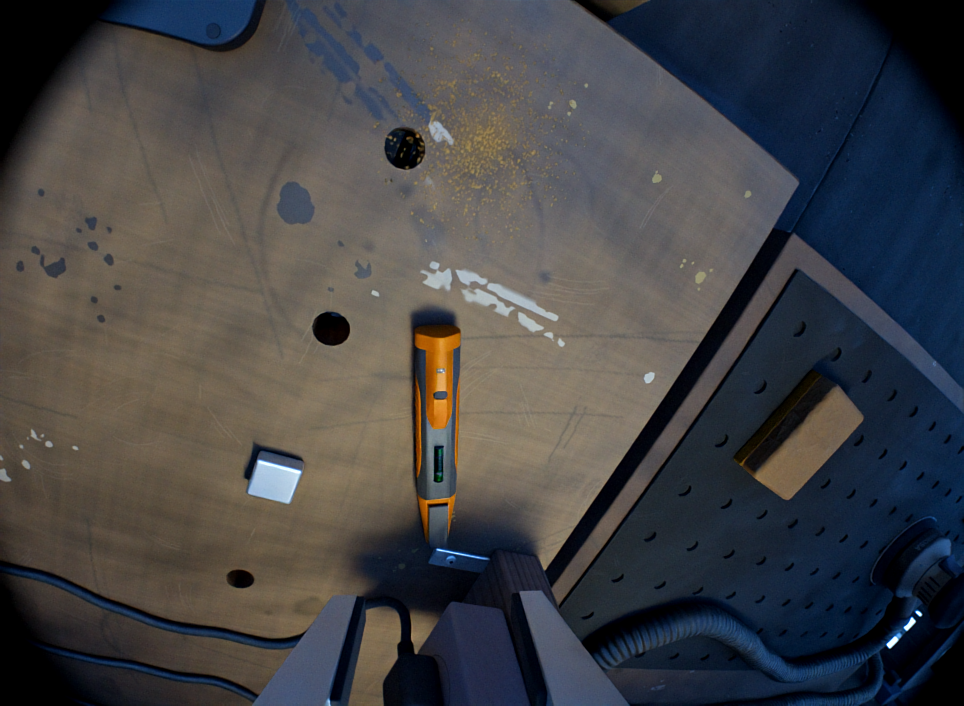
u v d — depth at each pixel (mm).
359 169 217
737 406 366
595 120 230
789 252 318
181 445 258
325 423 272
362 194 223
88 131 181
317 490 291
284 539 302
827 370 373
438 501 294
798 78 1118
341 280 238
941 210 1416
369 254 236
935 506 538
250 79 190
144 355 231
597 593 432
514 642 286
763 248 333
